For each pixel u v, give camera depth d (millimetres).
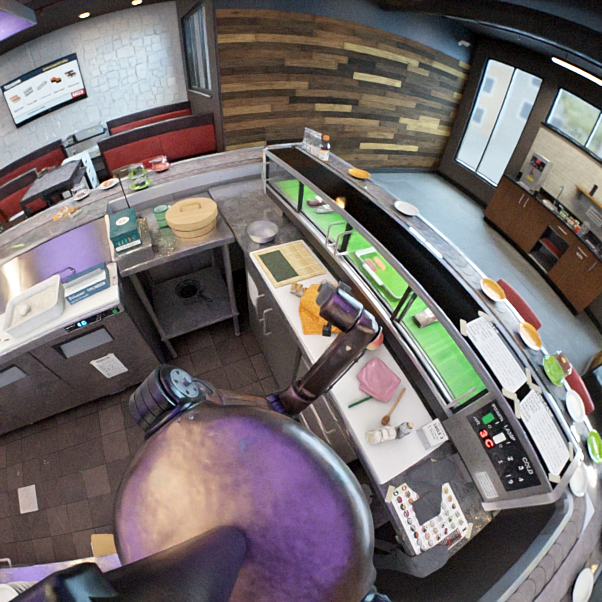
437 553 574
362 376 846
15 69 1698
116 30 2025
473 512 628
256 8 1433
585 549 385
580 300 2161
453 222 3183
